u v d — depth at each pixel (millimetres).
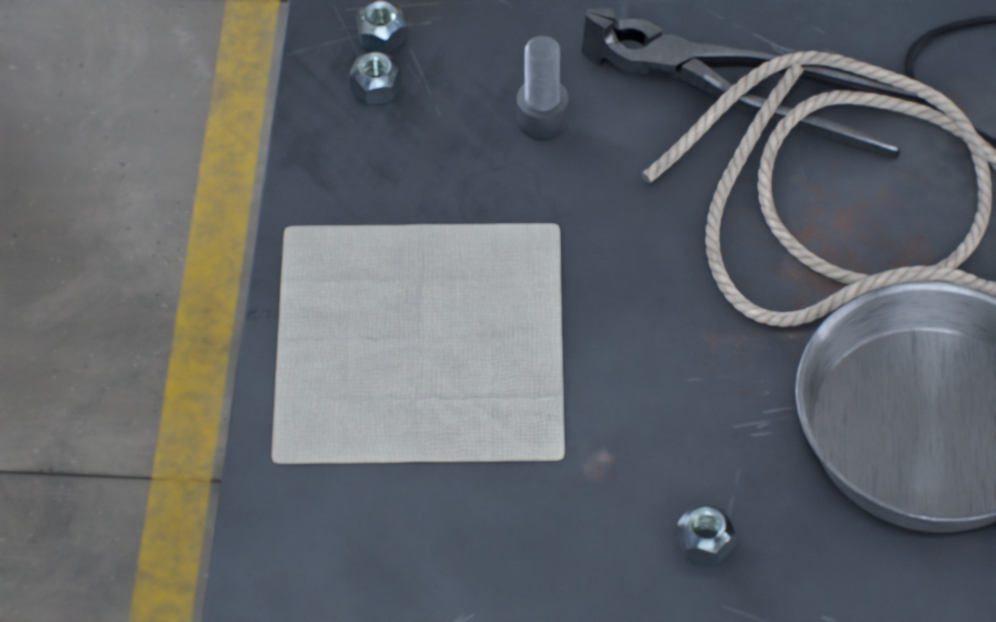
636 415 1466
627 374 1481
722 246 1531
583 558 1415
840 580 1406
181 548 2085
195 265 2241
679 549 1417
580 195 1553
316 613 1397
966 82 1599
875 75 1591
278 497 1438
